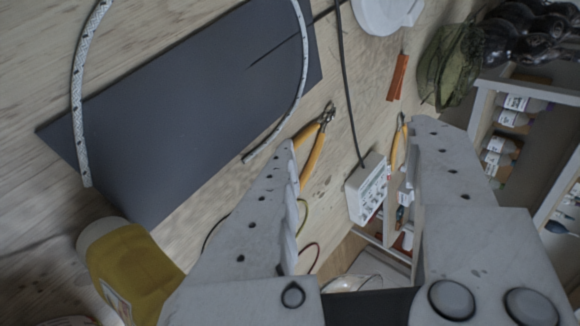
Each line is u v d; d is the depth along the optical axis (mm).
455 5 616
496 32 655
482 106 1098
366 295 56
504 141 1252
